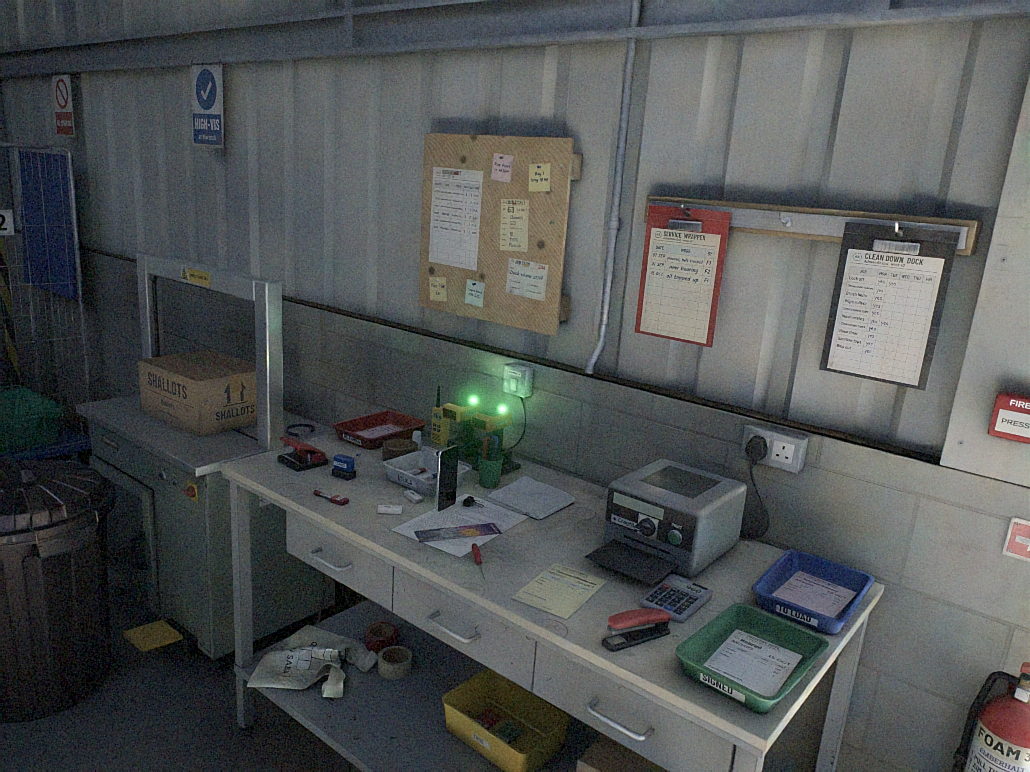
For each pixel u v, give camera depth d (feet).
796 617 5.140
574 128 7.118
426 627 5.745
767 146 6.042
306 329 9.884
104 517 8.172
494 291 7.728
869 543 5.856
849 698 5.963
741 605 5.054
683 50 6.343
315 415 10.067
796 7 5.726
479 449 7.480
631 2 6.436
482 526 6.239
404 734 6.919
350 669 7.759
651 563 5.590
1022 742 4.990
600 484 7.354
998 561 5.324
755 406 6.481
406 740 6.848
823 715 6.317
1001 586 5.338
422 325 8.933
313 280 9.944
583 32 6.690
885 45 5.415
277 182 10.084
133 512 10.316
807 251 6.071
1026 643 5.298
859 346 5.594
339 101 9.209
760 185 6.127
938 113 5.360
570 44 7.104
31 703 7.824
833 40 5.704
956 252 5.178
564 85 7.216
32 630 7.624
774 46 5.886
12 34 14.472
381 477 7.101
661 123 6.570
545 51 7.180
